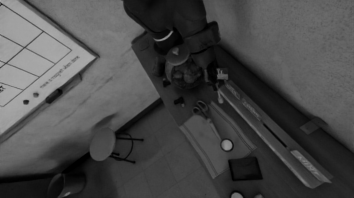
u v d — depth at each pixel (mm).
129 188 1613
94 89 1250
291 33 347
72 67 1012
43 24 780
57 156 1680
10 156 1354
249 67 630
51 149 1545
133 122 1918
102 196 1704
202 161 577
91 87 1221
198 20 373
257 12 395
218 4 527
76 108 1306
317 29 294
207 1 579
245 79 635
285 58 414
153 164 1612
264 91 586
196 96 696
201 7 363
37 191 1637
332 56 303
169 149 1606
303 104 477
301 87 434
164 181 1496
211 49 430
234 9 468
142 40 1025
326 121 439
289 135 501
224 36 645
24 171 1599
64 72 1011
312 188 402
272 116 542
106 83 1265
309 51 338
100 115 1523
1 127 1093
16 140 1256
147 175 1590
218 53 741
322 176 368
